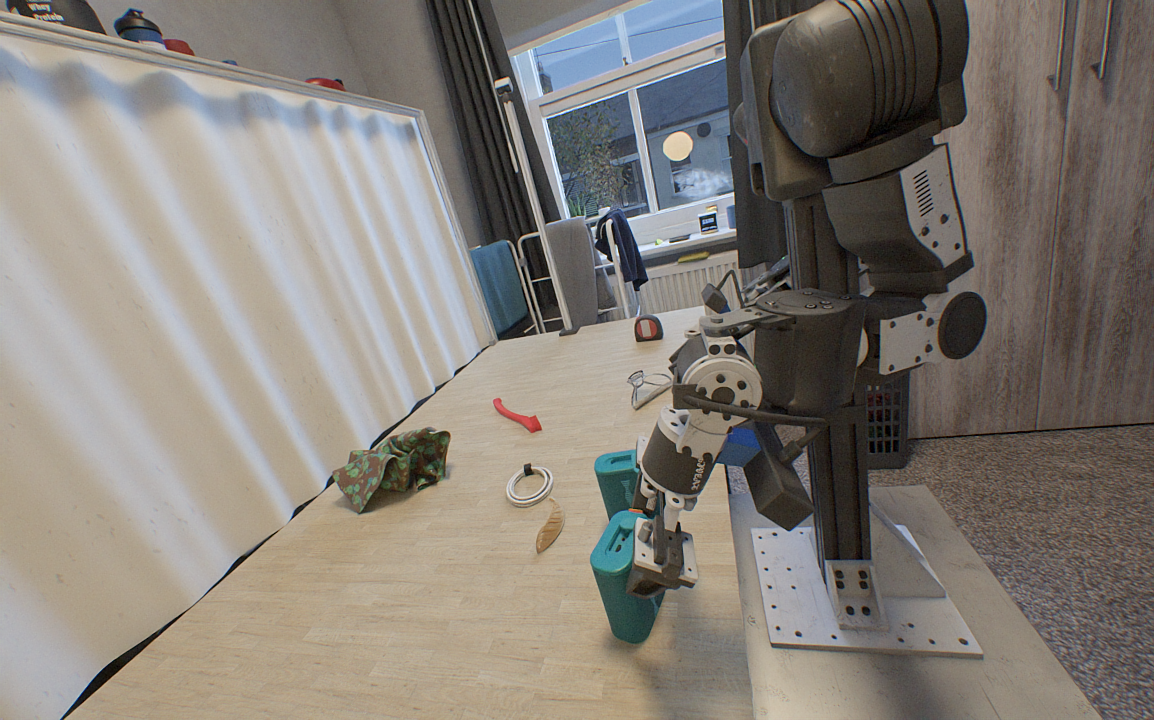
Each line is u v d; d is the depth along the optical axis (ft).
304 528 2.377
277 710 1.407
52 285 1.775
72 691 1.654
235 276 2.482
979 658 1.796
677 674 1.207
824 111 1.003
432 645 1.489
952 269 1.156
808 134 1.079
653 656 1.269
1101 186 4.012
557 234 6.158
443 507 2.234
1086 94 3.810
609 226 4.509
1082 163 3.985
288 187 2.863
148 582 1.886
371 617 1.672
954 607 1.974
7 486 1.581
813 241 1.630
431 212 4.407
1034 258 4.335
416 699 1.326
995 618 1.921
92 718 1.558
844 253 1.619
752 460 1.109
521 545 1.834
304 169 2.999
